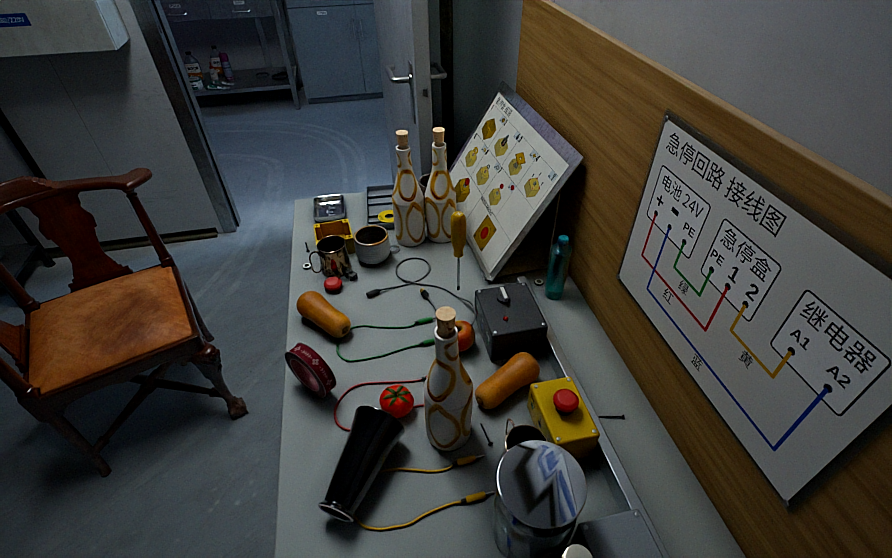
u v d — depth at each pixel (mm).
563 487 573
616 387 862
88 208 2313
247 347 1951
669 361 757
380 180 2977
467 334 894
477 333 963
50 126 2046
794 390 523
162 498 1487
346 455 695
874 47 451
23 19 1645
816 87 513
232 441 1633
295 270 1115
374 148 3313
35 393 1266
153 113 2103
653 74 687
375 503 708
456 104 2266
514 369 830
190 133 2187
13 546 1383
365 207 1319
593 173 910
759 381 571
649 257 760
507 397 827
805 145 536
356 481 673
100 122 2079
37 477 1539
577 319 991
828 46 493
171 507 1466
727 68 628
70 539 1397
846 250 442
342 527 682
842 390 467
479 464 753
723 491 675
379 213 1290
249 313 2098
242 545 1383
